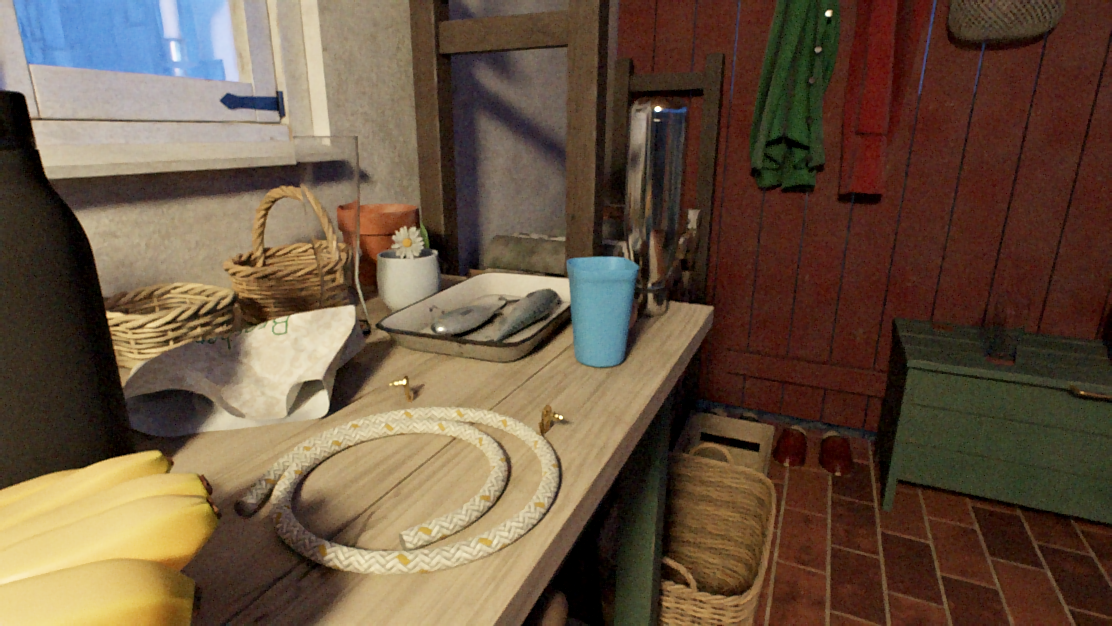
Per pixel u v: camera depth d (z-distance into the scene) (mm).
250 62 832
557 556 346
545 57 1541
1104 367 1406
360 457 421
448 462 413
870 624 1237
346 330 526
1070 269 1617
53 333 331
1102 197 1551
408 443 439
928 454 1527
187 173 720
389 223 846
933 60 1634
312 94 913
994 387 1425
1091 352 1500
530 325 700
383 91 1013
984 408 1446
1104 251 1577
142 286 689
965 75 1612
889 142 1712
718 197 1977
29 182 324
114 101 681
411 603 289
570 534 363
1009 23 1453
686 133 666
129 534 204
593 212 941
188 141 751
